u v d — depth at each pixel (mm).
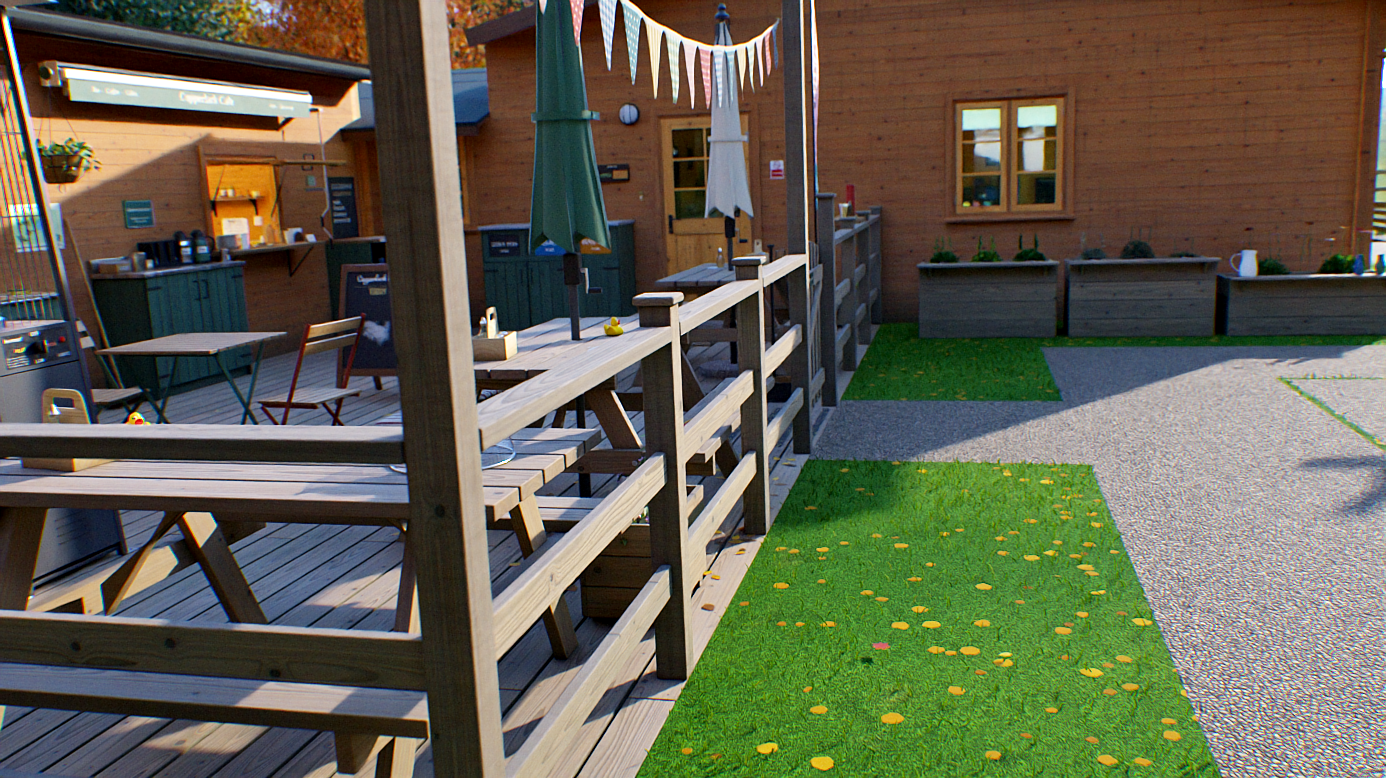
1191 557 3994
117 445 1860
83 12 24798
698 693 3094
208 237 8844
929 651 3304
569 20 4488
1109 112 9760
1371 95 9211
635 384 7783
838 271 10542
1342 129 9384
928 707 2960
